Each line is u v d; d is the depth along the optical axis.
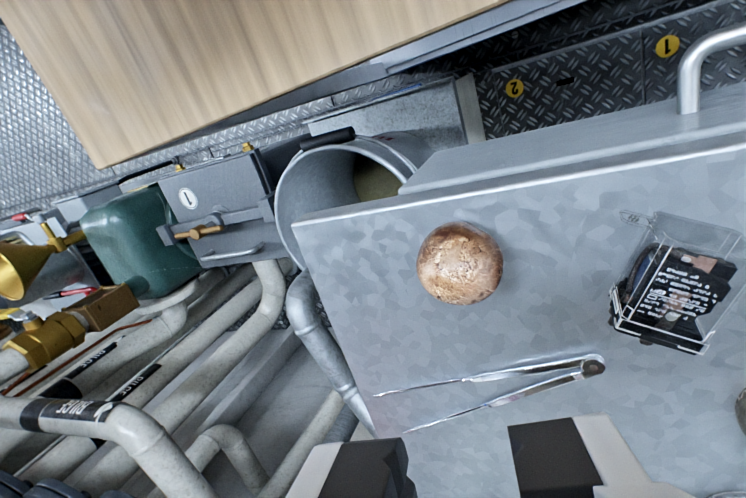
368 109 0.829
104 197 1.167
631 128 0.250
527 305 0.259
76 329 0.814
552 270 0.243
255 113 0.537
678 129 0.222
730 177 0.193
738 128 0.205
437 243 0.232
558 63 0.943
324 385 1.274
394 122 0.824
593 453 0.053
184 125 0.328
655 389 0.258
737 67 0.848
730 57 0.844
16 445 0.807
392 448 0.064
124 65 0.320
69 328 0.805
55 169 1.677
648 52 0.881
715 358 0.236
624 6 0.859
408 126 0.819
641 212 0.212
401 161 0.649
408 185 0.282
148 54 0.308
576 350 0.263
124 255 0.941
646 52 0.882
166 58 0.305
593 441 0.055
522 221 0.235
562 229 0.230
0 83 1.549
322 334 0.499
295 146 0.976
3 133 1.675
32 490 0.652
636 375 0.257
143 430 0.551
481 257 0.223
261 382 1.330
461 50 0.994
